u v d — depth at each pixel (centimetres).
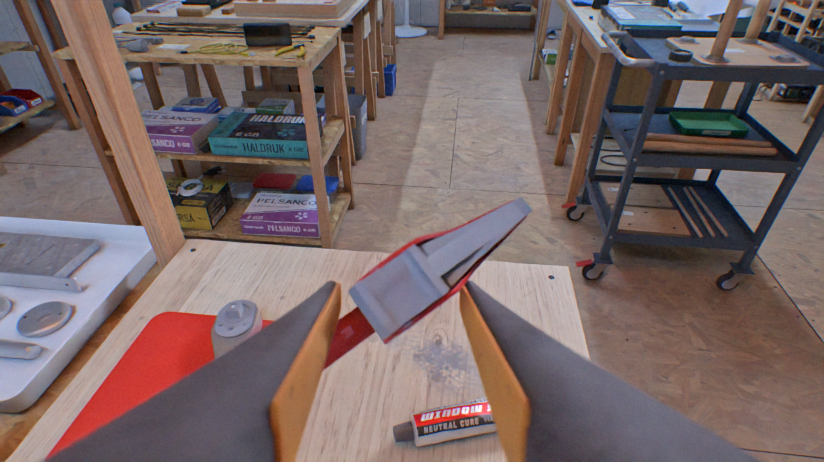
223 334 41.4
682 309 166.2
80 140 280.2
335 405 38.5
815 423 130.8
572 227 206.3
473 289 14.1
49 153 266.7
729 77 130.5
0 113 262.3
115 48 43.2
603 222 171.0
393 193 230.0
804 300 169.5
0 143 277.5
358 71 255.1
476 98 332.2
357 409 38.2
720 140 154.7
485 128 290.9
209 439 6.3
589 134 197.8
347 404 38.6
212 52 147.3
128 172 47.6
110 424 6.7
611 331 158.2
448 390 39.6
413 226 207.6
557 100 270.2
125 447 6.0
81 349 51.0
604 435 6.3
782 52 143.5
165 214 52.3
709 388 140.1
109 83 42.8
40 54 265.9
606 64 180.8
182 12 181.5
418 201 224.0
